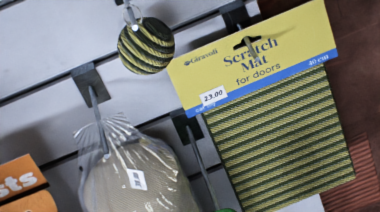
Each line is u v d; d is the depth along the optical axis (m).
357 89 1.011
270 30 0.833
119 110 0.889
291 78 0.879
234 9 0.842
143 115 0.901
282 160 0.943
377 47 0.978
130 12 0.740
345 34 0.957
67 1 0.793
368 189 1.127
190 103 0.863
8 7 0.783
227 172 0.942
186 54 0.827
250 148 0.923
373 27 0.958
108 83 0.863
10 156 0.891
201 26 0.848
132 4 0.747
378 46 0.978
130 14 0.738
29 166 0.804
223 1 0.836
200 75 0.845
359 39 0.964
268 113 0.898
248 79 0.862
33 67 0.829
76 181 0.935
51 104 0.862
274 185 0.964
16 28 0.798
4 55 0.813
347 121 1.040
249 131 0.907
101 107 0.880
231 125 0.898
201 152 0.954
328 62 0.974
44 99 0.856
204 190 0.993
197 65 0.837
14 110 0.856
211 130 0.895
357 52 0.975
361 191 1.126
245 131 0.906
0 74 0.825
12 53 0.814
